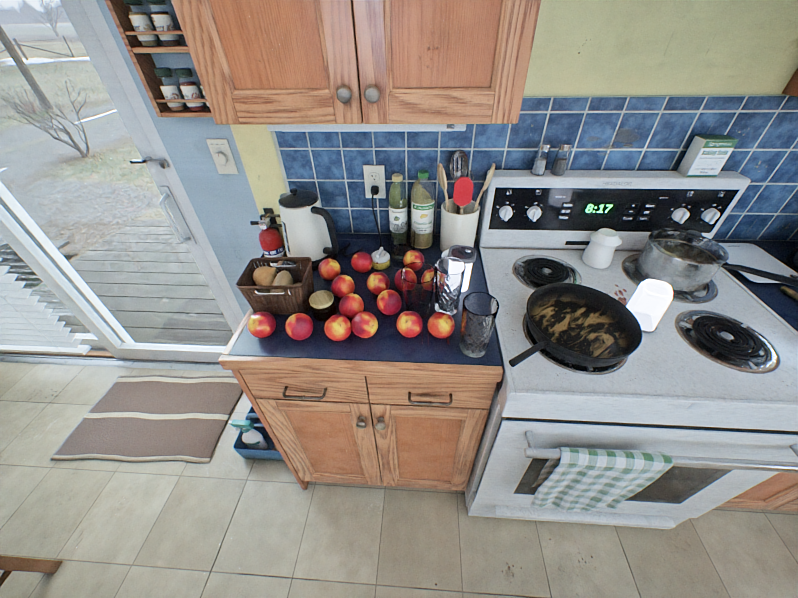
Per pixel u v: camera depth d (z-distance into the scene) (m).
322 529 1.278
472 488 1.175
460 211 1.005
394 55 0.628
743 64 0.849
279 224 1.191
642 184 0.974
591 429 0.774
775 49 0.826
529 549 1.220
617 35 0.827
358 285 1.002
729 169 1.010
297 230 0.986
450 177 1.081
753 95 0.885
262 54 0.640
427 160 1.050
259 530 1.279
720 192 0.974
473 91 0.653
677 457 0.739
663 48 0.838
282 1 0.587
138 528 1.291
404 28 0.601
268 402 0.933
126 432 1.588
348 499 1.357
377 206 1.166
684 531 1.254
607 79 0.888
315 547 1.235
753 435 0.747
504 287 0.983
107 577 1.179
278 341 0.834
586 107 0.928
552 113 0.942
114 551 1.236
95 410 1.676
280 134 1.026
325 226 1.045
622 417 0.751
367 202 1.157
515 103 0.659
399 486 1.291
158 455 1.497
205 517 1.316
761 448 0.782
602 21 0.812
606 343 0.788
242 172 1.122
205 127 1.034
